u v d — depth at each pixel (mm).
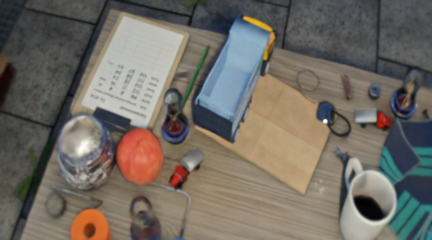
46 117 1836
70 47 1994
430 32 2067
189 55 1048
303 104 989
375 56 1995
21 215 1651
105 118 966
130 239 858
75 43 2004
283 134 956
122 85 1005
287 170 920
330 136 961
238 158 936
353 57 1989
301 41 2022
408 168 927
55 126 1821
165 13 2082
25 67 1945
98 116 968
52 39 2013
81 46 1997
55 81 1914
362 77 1029
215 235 865
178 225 872
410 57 1998
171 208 887
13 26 2058
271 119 971
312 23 2069
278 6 2110
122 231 865
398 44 2029
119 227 868
